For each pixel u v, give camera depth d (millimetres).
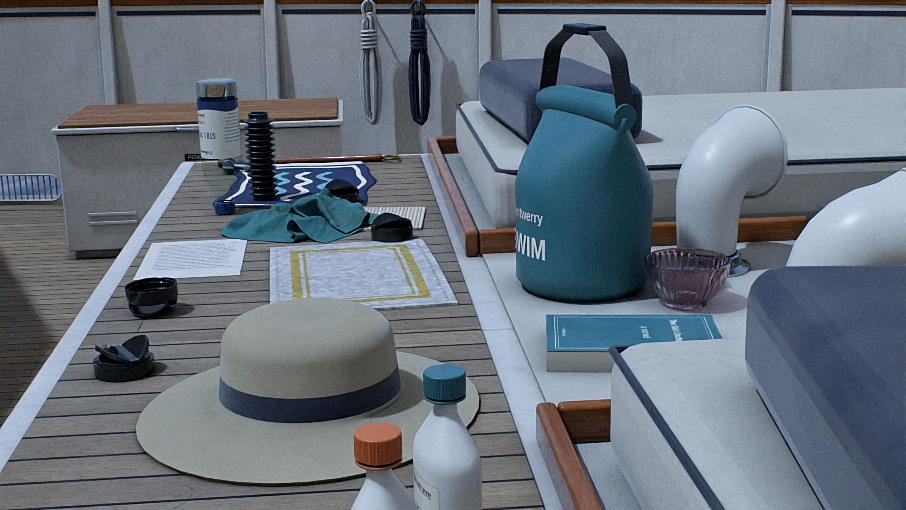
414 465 878
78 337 1486
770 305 864
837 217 1242
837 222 1239
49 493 1062
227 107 2030
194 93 4799
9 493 1063
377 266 1739
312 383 1137
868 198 1240
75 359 1395
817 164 1890
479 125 2233
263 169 2167
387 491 751
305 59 4688
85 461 1125
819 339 767
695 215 1663
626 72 1493
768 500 763
